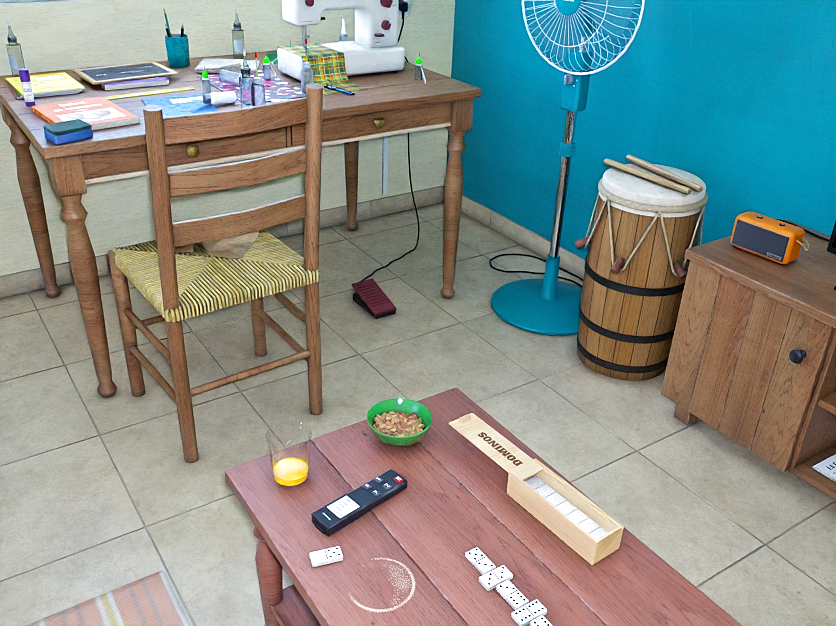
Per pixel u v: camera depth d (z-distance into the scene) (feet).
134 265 6.656
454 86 8.323
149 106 5.248
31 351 8.193
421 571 3.966
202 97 7.275
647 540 6.139
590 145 9.354
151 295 6.257
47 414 7.283
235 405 7.492
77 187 6.509
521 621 3.682
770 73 7.261
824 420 6.429
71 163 6.404
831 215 7.108
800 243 6.376
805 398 6.177
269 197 10.510
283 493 4.420
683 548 6.077
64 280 9.453
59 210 9.100
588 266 7.883
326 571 3.944
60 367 7.955
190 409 6.524
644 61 8.406
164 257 5.786
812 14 6.812
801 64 6.999
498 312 9.104
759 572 5.892
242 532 6.082
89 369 7.939
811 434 6.404
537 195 10.358
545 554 4.086
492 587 3.868
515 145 10.480
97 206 9.318
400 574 3.942
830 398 6.208
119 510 6.246
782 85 7.193
